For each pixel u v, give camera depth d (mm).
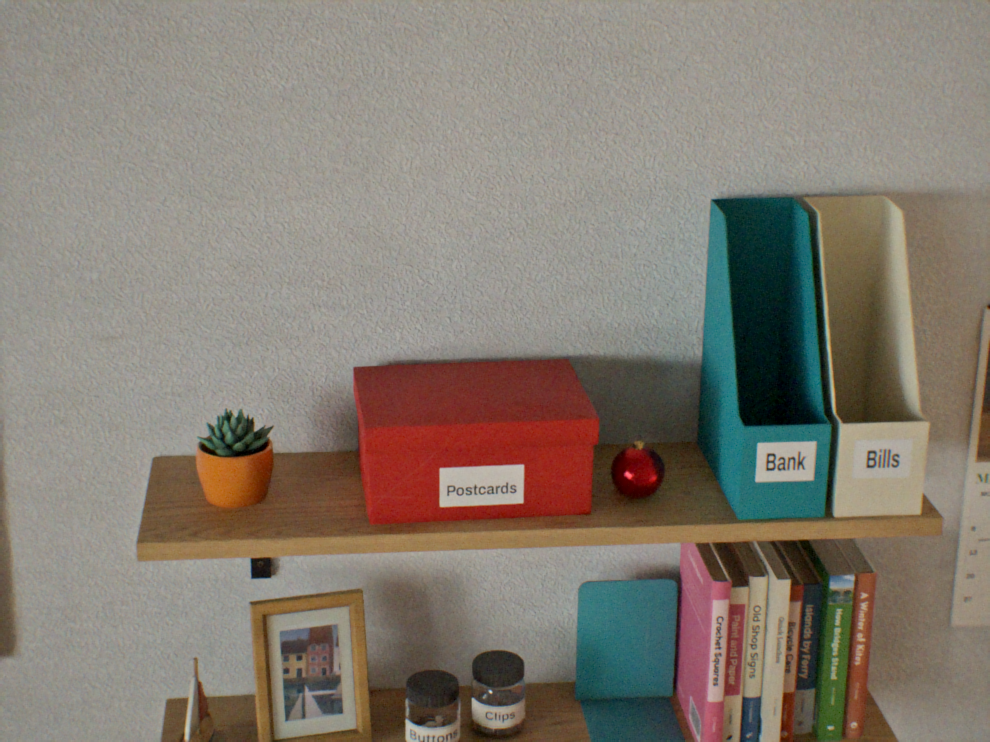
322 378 2100
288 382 2097
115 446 2104
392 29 1968
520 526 1940
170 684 2218
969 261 2126
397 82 1989
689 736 2151
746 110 2037
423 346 2098
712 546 2107
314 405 2110
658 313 2111
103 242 2019
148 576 2165
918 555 2254
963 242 2117
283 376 2094
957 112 2062
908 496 1971
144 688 2217
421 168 2024
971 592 2274
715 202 2057
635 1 1983
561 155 2035
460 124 2011
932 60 2038
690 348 2130
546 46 1991
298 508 1978
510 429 1918
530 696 2233
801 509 1964
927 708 2332
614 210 2063
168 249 2029
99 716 2224
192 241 2029
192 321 2061
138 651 2199
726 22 2001
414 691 2073
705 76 2019
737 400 1955
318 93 1984
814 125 2051
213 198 2014
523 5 1973
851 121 2053
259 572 2169
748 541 2142
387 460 1917
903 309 2012
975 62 2044
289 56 1968
